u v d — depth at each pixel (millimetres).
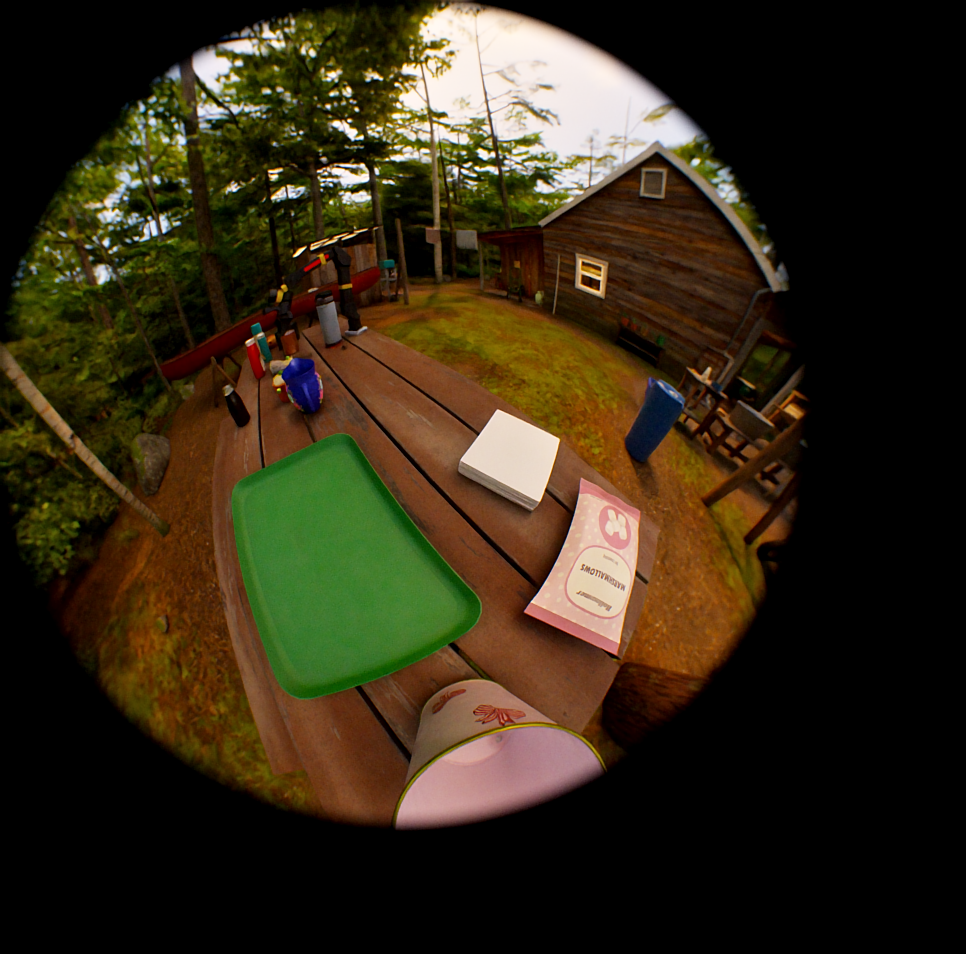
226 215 3132
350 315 912
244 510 322
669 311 1284
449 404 522
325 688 79
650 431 714
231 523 294
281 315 724
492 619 161
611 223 1442
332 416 532
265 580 214
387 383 619
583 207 1734
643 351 2239
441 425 471
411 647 144
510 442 365
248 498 346
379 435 467
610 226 1512
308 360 529
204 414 2126
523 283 6105
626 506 186
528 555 226
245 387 754
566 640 89
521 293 6458
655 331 1828
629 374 1876
